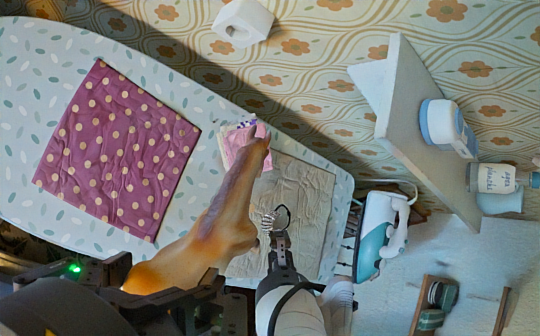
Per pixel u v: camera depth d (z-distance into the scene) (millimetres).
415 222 1454
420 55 443
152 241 493
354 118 733
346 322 351
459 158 606
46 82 338
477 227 777
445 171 537
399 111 395
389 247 895
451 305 1198
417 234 1499
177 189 528
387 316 1456
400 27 396
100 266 168
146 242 487
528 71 374
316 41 482
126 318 116
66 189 380
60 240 373
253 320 1386
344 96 643
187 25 494
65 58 355
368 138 827
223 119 589
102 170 425
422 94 453
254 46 533
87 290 91
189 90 531
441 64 446
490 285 1184
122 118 443
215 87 736
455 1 311
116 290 147
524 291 1069
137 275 193
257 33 423
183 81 520
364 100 637
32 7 416
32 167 336
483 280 1213
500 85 437
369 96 475
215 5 431
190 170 545
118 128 440
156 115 487
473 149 493
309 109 747
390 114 377
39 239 950
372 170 1089
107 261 181
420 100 446
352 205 1249
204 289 172
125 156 453
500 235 1223
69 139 379
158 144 495
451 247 1364
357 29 428
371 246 911
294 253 746
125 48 431
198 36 526
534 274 1062
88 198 408
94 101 403
